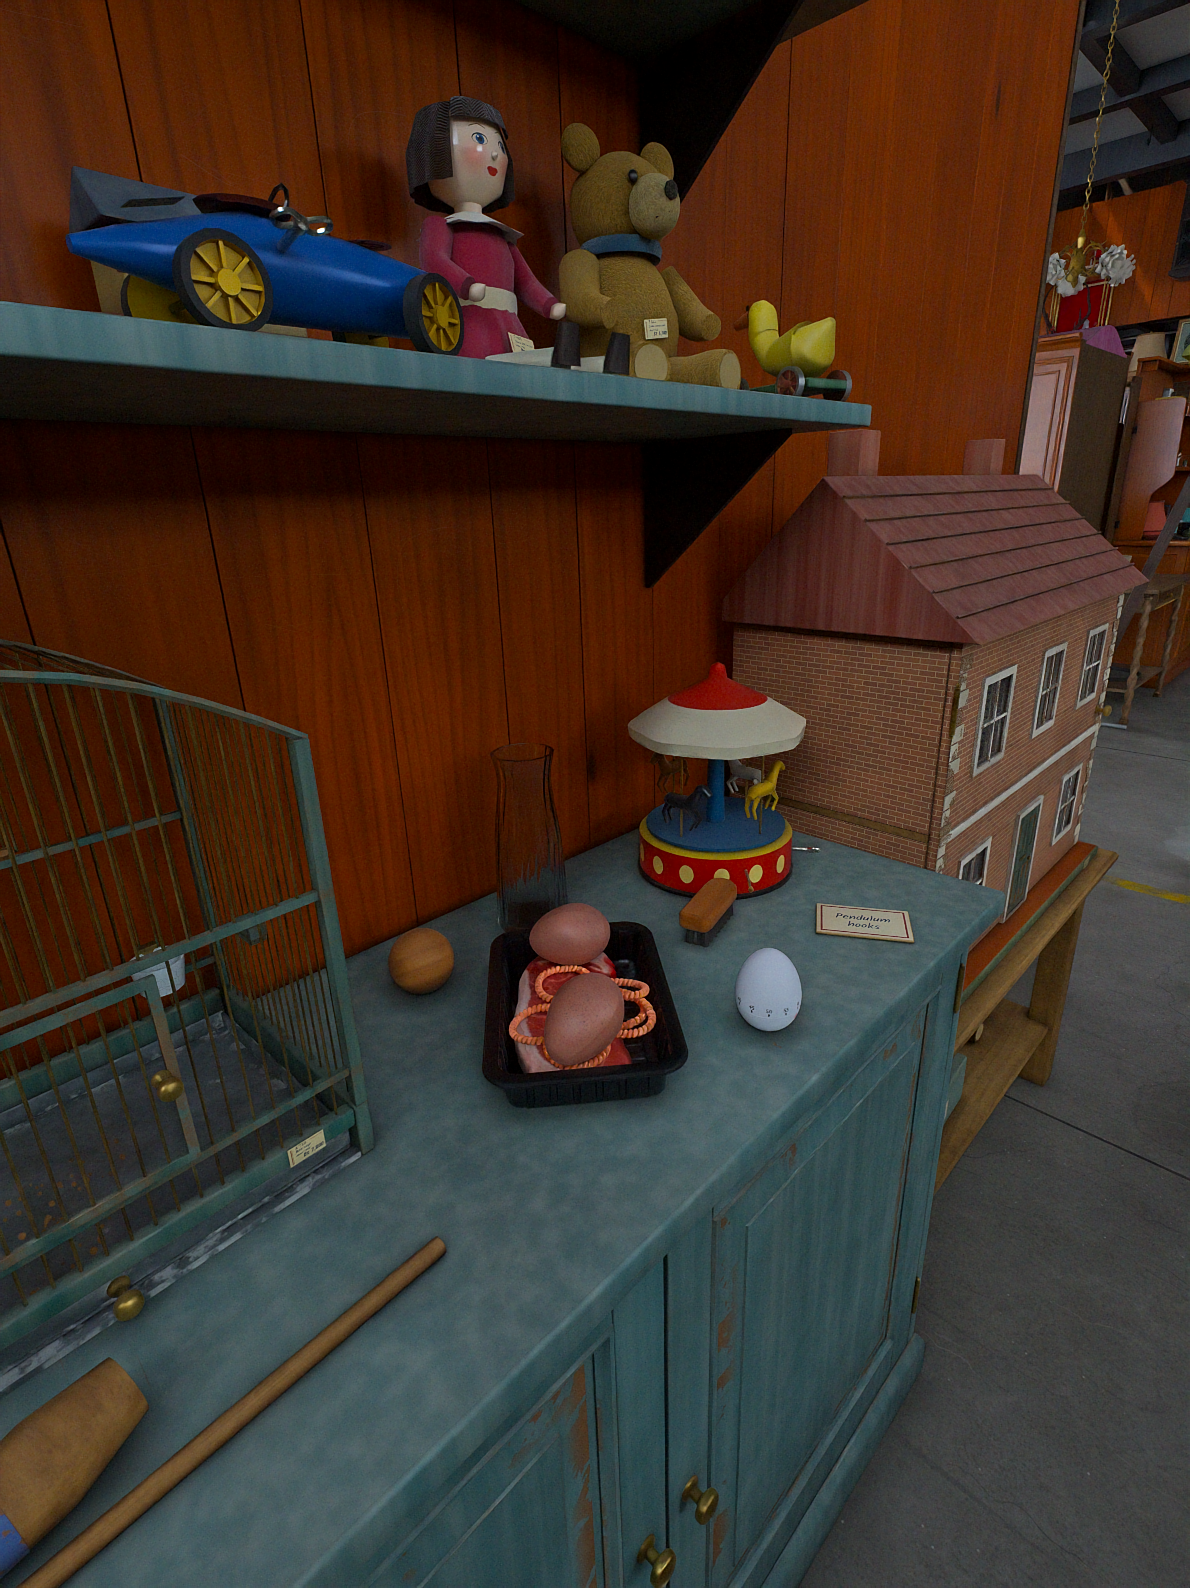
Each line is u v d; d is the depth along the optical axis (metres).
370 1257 0.503
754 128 1.018
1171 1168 1.545
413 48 0.696
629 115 0.874
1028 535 1.243
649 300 0.778
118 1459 0.401
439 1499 0.449
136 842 0.423
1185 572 4.920
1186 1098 1.719
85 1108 0.624
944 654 0.962
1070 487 4.417
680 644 1.138
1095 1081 1.776
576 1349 0.519
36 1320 0.433
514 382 0.533
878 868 0.997
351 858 0.827
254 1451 0.402
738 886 0.929
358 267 0.480
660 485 0.994
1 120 0.520
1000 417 1.768
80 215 0.505
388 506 0.772
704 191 0.978
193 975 0.735
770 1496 0.871
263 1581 0.353
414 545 0.801
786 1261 0.754
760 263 1.083
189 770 0.693
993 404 1.727
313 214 0.666
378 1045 0.701
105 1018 0.688
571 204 0.767
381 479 0.761
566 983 0.634
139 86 0.567
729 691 0.917
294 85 0.636
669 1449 0.656
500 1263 0.495
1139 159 5.172
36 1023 0.401
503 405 0.573
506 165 0.661
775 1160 0.677
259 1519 0.375
